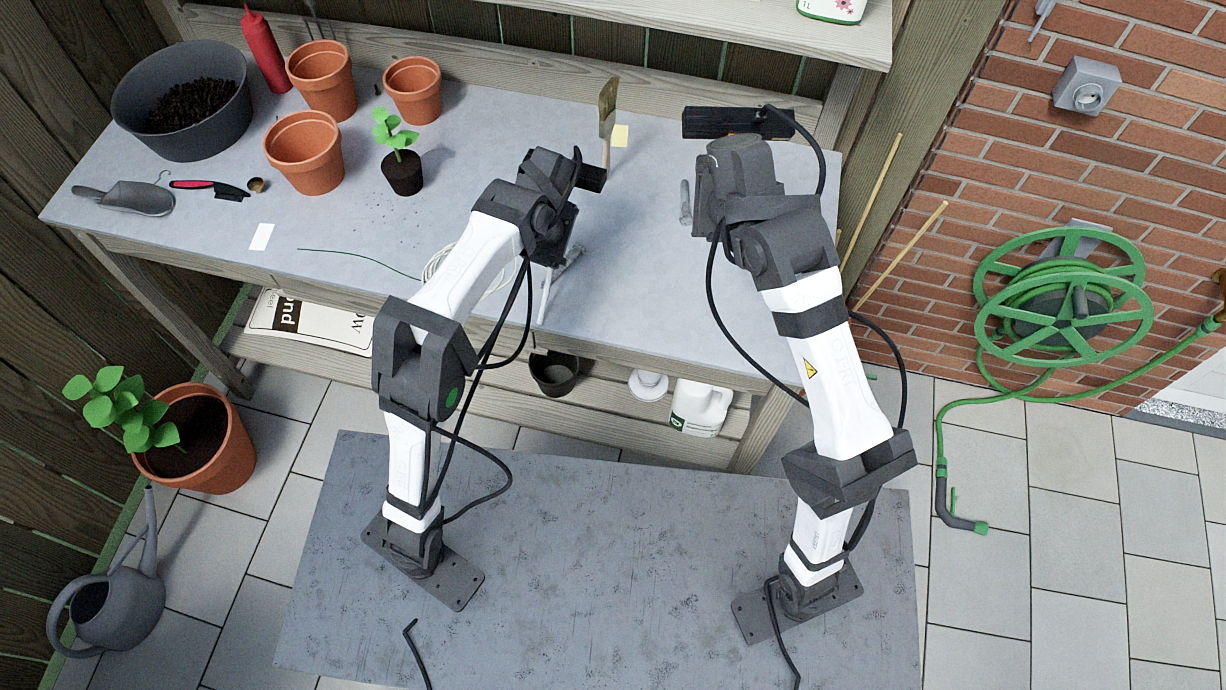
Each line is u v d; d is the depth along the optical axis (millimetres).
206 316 2000
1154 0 1005
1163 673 1681
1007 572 1822
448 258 800
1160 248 1451
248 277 1315
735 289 1198
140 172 1299
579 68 1341
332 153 1208
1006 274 1573
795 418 2038
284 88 1404
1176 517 1901
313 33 1403
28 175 1311
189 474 1637
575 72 1352
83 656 1528
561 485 1106
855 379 661
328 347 1901
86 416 1341
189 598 1723
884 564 1055
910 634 1002
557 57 1335
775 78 1333
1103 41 1091
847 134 1408
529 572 1037
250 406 2003
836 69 1210
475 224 827
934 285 1757
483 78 1417
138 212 1214
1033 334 1546
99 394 1394
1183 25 1023
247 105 1333
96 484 1669
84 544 1653
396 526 923
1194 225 1364
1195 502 1924
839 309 657
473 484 1102
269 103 1398
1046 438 2023
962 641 1730
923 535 1872
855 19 992
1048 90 1200
